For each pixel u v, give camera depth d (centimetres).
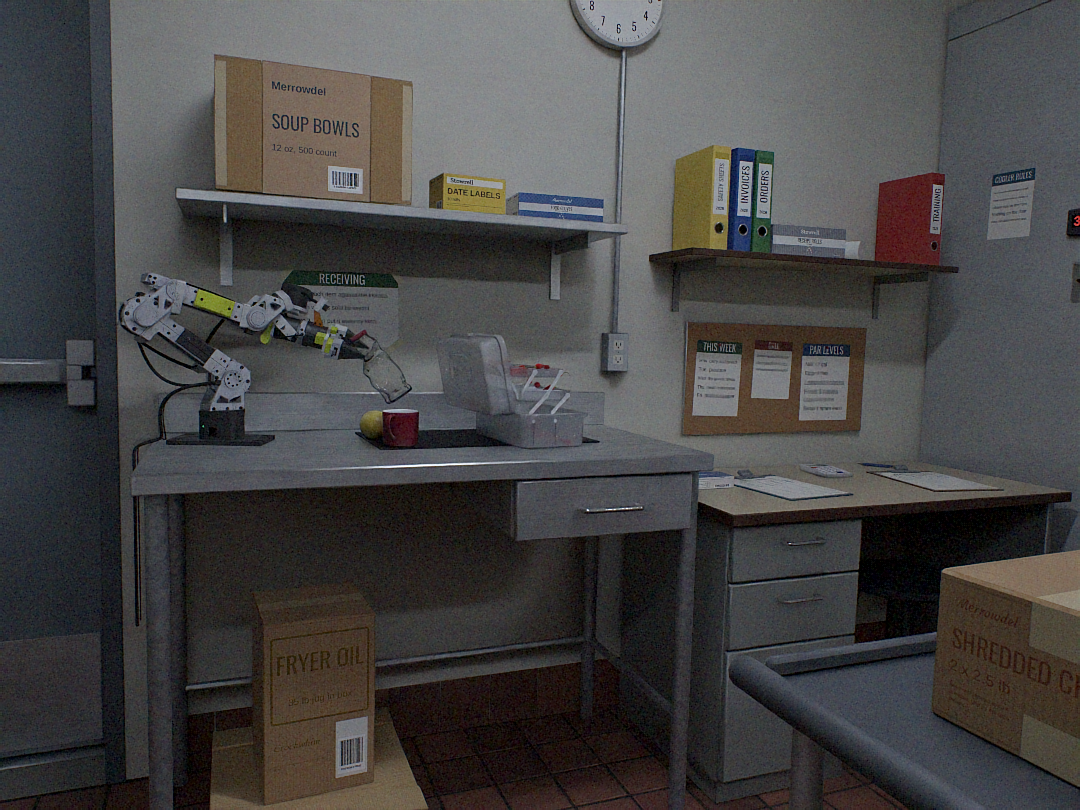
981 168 264.6
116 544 197.2
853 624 208.0
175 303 171.7
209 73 196.3
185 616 199.2
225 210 178.4
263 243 204.2
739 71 249.7
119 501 196.7
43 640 211.1
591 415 237.8
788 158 259.1
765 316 261.4
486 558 233.9
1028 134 248.9
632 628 240.6
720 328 254.0
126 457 197.3
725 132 249.8
